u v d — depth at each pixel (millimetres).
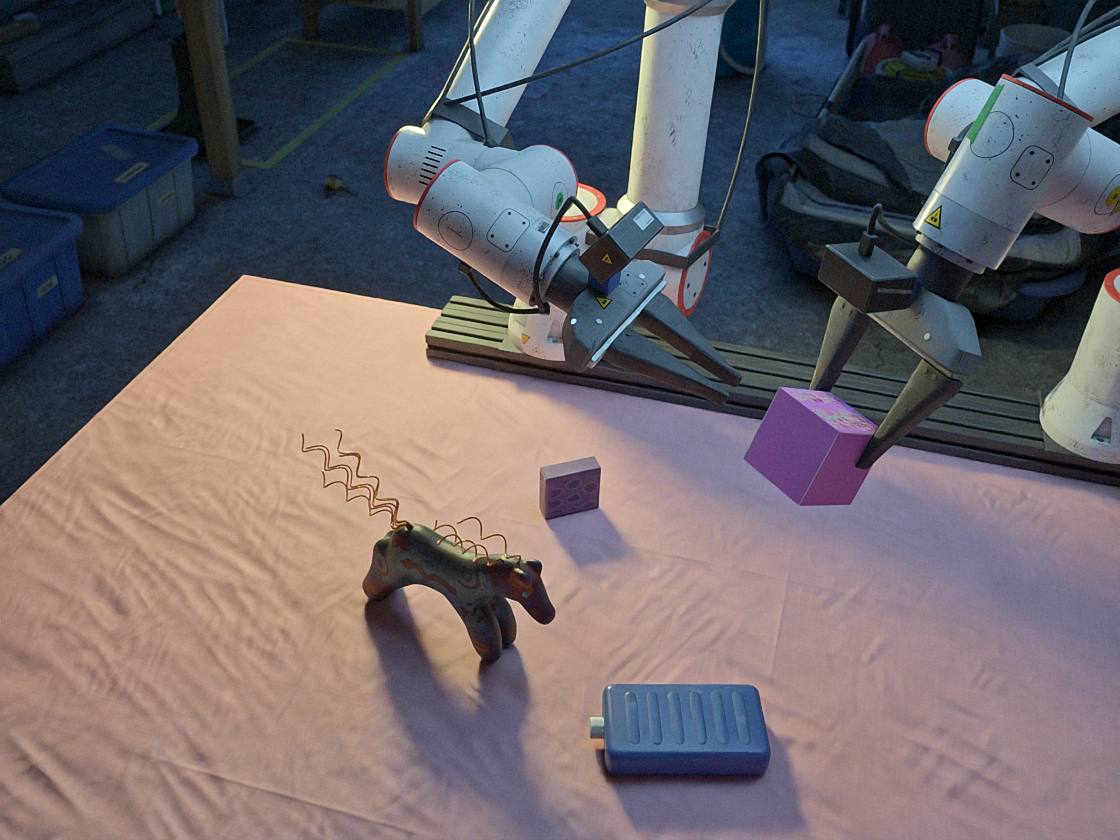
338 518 1343
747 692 1105
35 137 4398
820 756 1087
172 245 3721
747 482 1419
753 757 1047
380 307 1736
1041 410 1471
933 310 911
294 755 1071
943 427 1458
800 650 1195
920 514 1378
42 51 4832
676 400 1546
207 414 1503
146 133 3771
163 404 1518
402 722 1105
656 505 1378
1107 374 1353
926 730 1115
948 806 1046
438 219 1014
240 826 1009
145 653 1167
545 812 1029
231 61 5148
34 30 4860
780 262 3743
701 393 992
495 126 1138
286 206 3975
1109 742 1110
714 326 3404
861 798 1050
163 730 1090
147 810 1019
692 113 1313
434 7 5888
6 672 1142
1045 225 3276
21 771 1048
